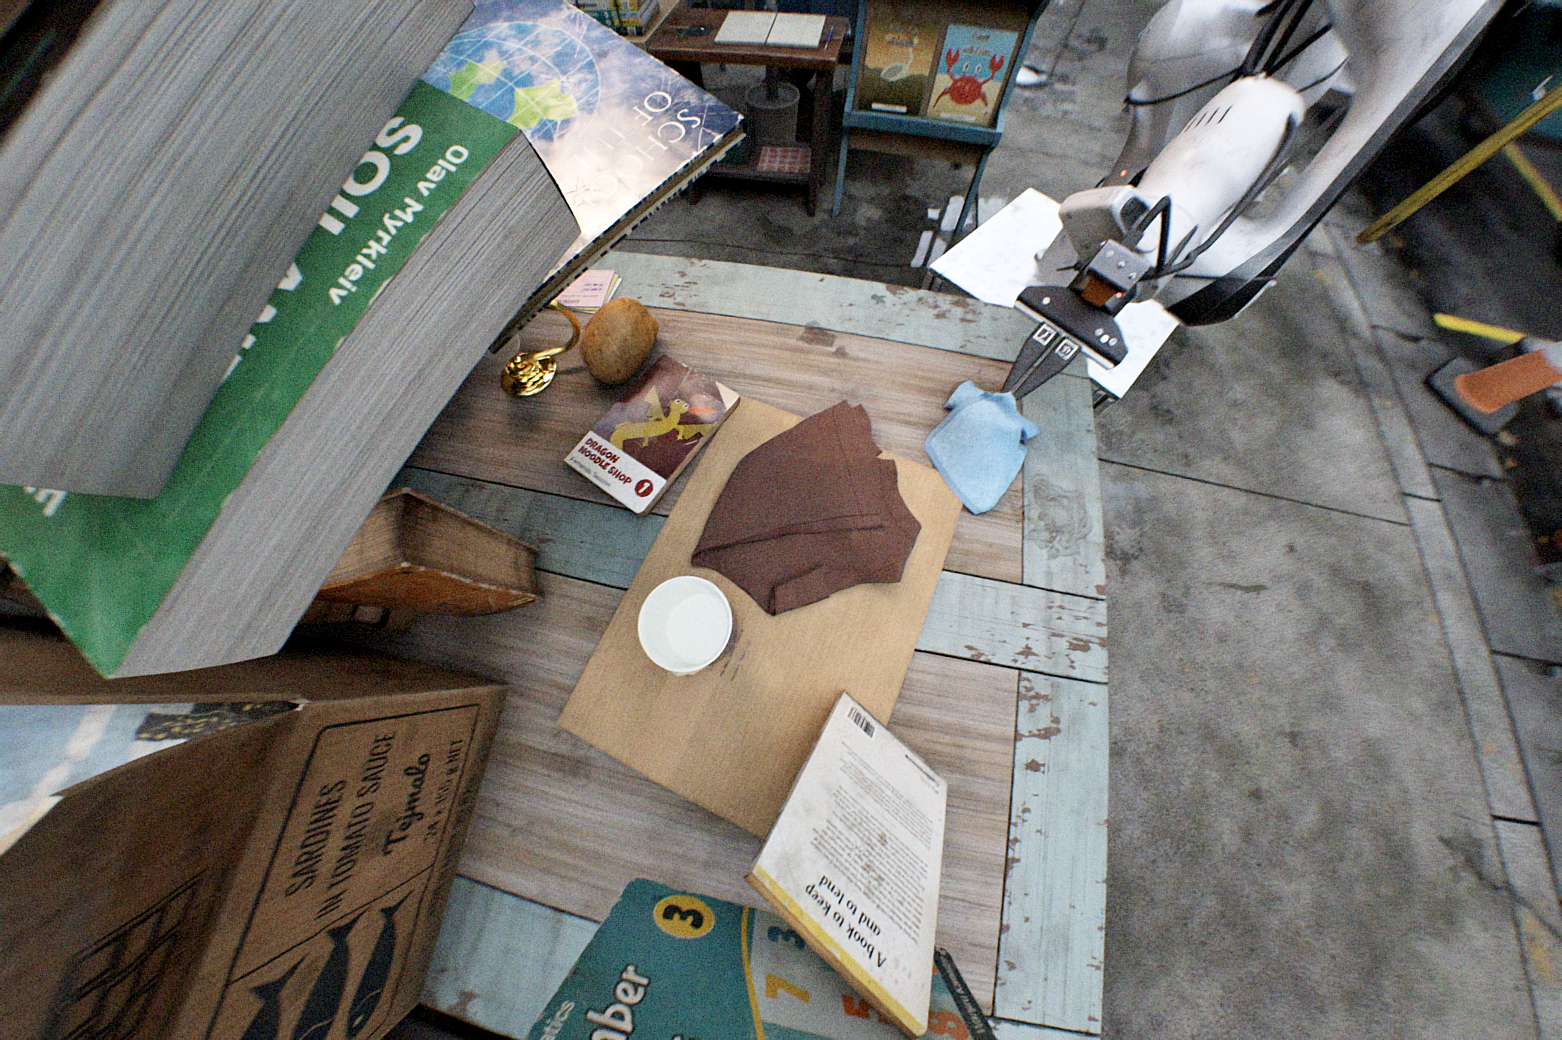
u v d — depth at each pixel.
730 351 0.498
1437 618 0.897
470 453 0.460
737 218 1.392
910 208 1.400
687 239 1.361
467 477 0.453
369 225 0.105
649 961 0.203
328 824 0.213
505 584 0.348
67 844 0.101
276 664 0.254
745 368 0.489
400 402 0.124
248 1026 0.176
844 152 1.217
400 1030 0.300
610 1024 0.163
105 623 0.094
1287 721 0.835
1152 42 0.425
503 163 0.109
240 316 0.099
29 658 0.136
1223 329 1.211
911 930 0.215
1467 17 0.205
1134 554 0.973
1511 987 0.649
